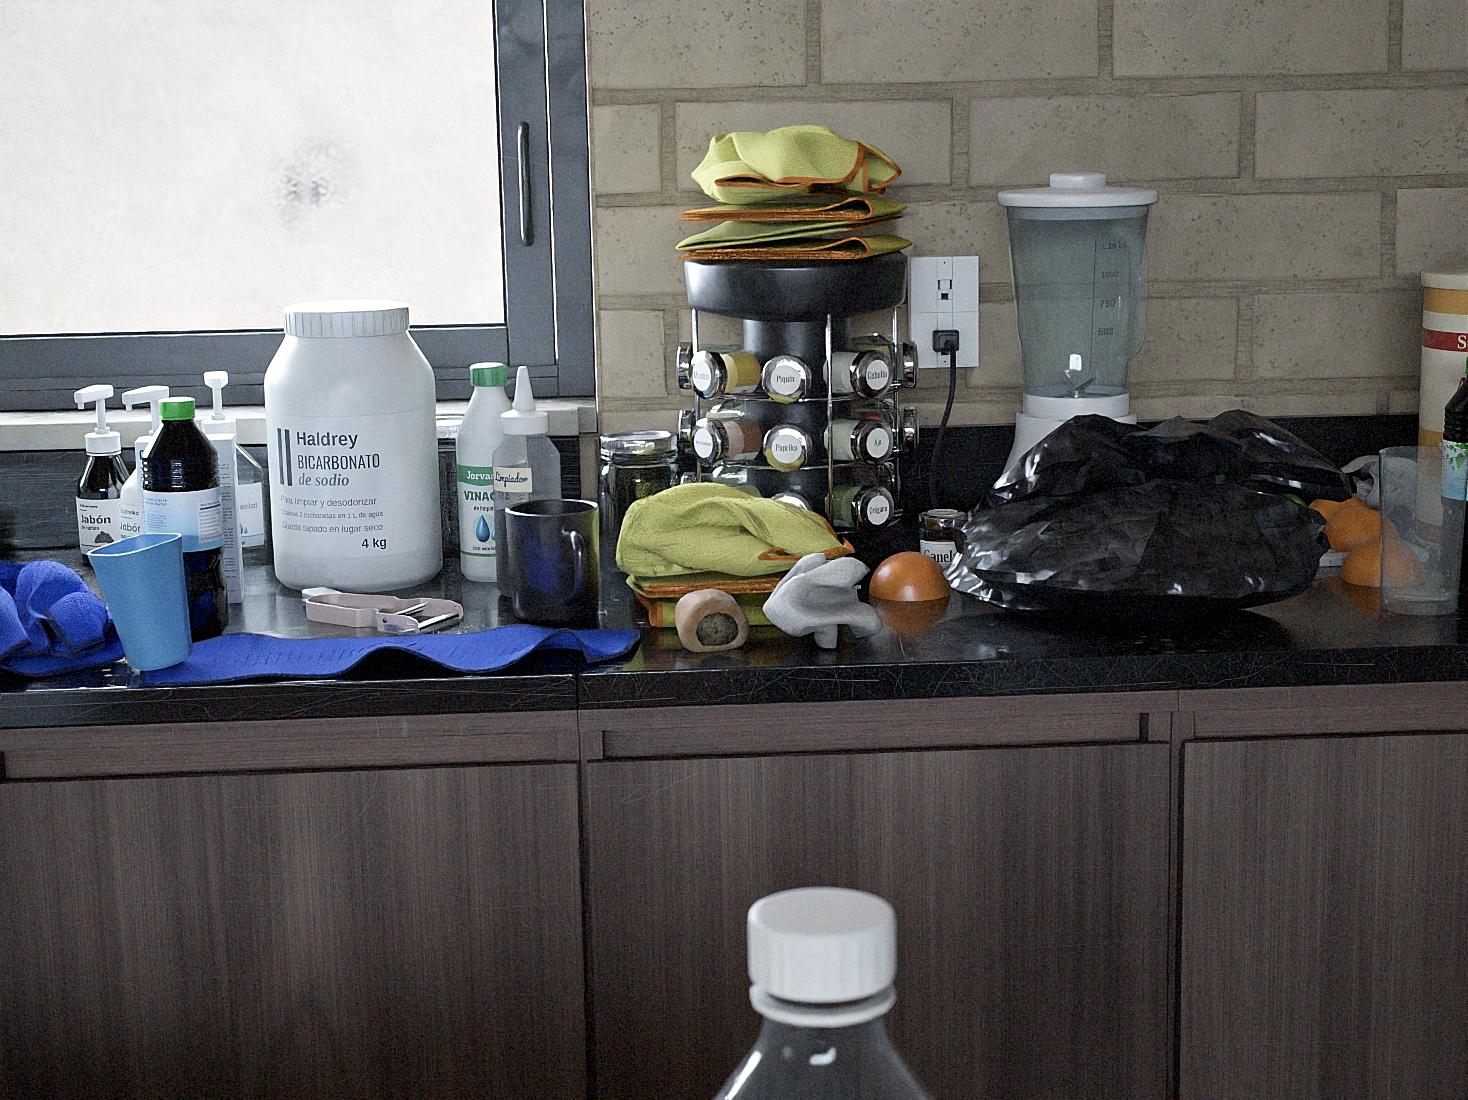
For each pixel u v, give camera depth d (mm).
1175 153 2434
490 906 1884
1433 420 2259
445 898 1881
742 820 1883
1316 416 2475
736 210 2173
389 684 1846
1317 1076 1951
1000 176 2428
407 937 1885
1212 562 1930
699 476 2271
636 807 1876
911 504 2464
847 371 2205
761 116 2403
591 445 2456
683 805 1878
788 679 1863
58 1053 1887
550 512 2082
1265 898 1919
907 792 1886
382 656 1921
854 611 1904
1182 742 1899
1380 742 1900
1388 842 1916
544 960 1895
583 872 1908
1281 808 1906
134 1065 1893
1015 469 1993
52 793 1848
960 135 2421
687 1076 1920
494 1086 1913
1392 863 1920
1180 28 2410
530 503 2074
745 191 2160
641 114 2396
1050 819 1897
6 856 1855
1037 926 1913
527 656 1911
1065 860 1904
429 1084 1909
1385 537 2224
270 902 1874
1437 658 1889
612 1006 1906
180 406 1963
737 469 2397
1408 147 2446
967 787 1888
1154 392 2482
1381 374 2489
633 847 1882
